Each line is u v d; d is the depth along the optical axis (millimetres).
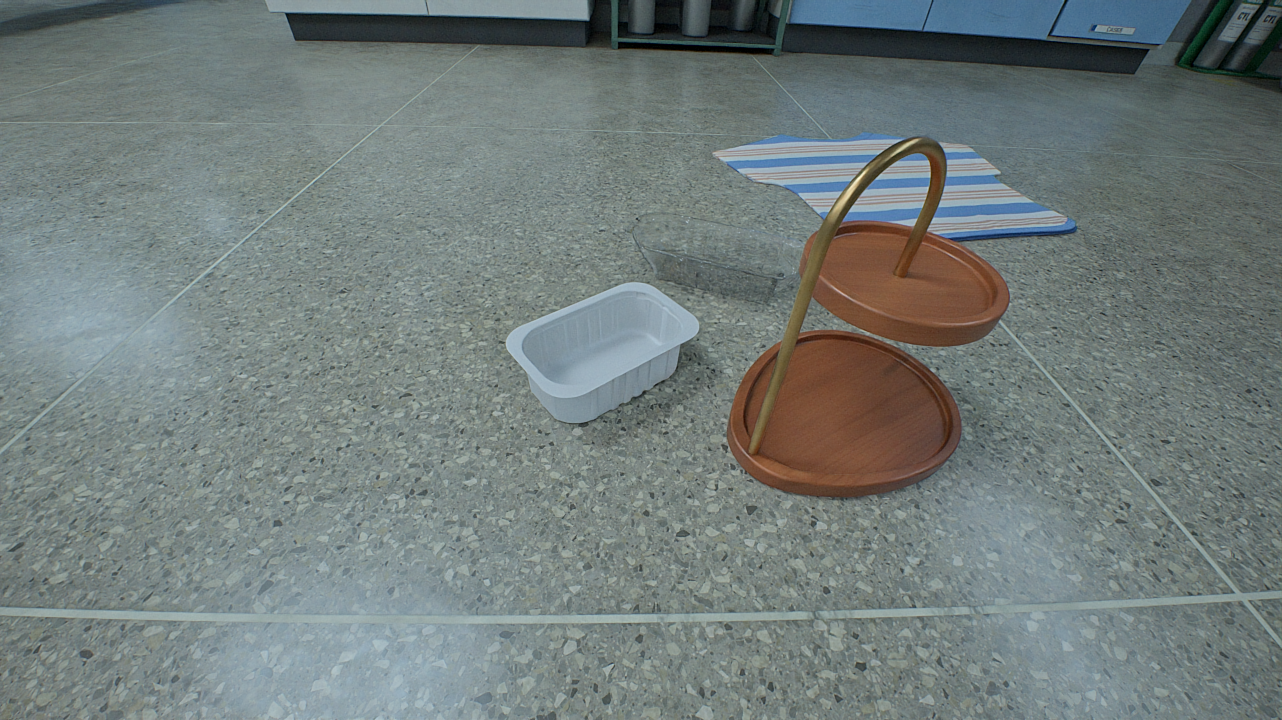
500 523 404
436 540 390
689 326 511
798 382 524
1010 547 401
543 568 377
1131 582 380
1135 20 1903
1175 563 393
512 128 1156
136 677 309
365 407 492
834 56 2011
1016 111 1481
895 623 354
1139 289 720
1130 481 455
